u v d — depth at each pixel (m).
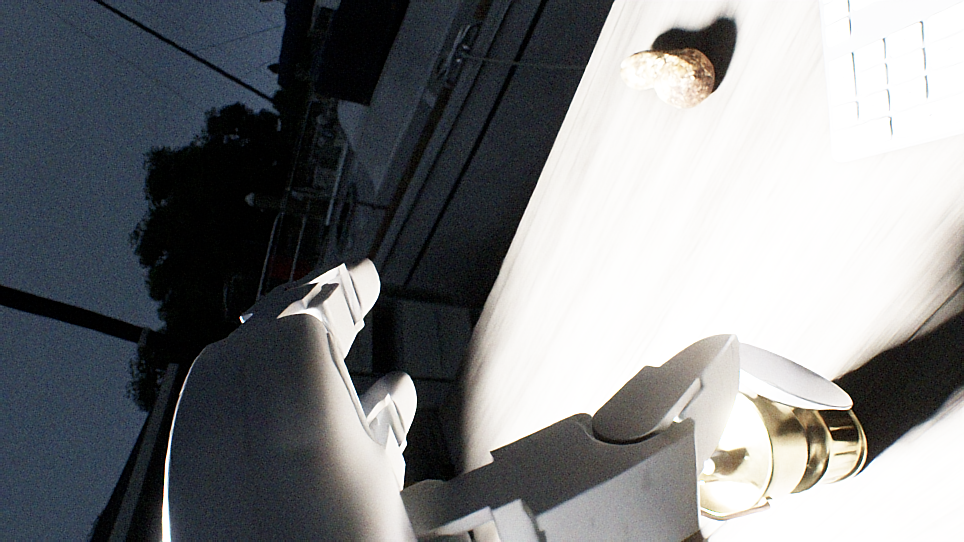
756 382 0.197
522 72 2.091
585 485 0.073
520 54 2.027
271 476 0.063
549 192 0.639
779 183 0.324
